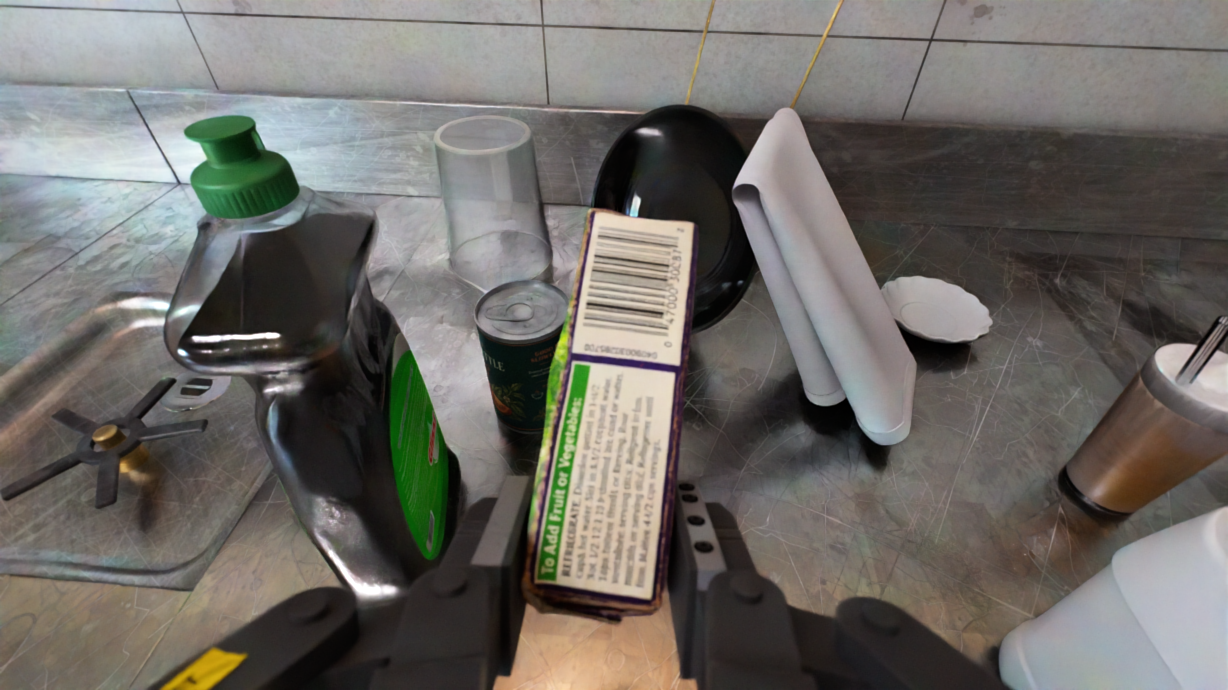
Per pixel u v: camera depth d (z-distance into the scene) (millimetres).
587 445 111
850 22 550
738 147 425
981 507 384
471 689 60
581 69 601
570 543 104
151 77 648
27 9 608
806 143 387
